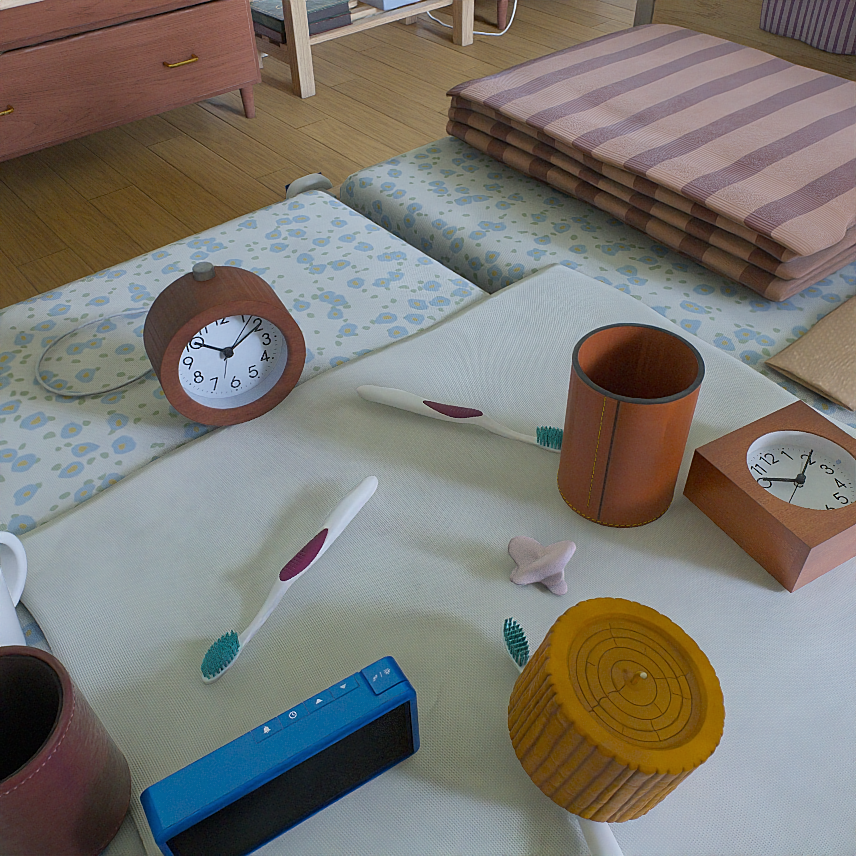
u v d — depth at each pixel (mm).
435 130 2329
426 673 495
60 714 372
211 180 2135
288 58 2480
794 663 495
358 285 801
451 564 554
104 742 413
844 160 809
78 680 495
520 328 742
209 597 538
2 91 1915
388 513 587
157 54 2100
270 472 618
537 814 434
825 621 516
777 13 1102
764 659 498
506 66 2670
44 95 1977
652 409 499
